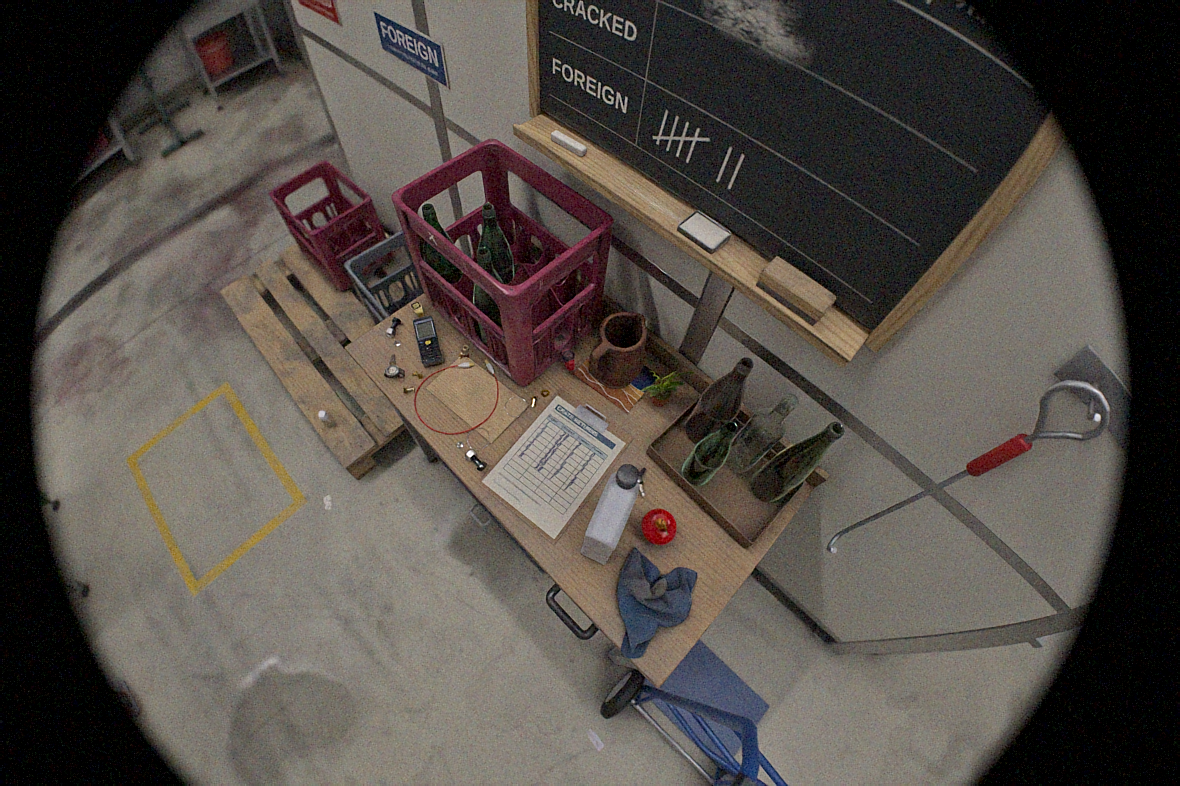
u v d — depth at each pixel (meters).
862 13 0.476
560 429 1.149
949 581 0.979
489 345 1.177
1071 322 0.516
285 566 1.709
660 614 0.952
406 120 1.486
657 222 0.844
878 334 0.734
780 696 1.585
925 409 0.777
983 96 0.439
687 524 1.060
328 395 1.891
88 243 2.449
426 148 1.512
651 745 1.504
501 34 0.939
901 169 0.563
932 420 0.779
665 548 1.033
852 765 1.476
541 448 1.124
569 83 0.879
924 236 0.593
